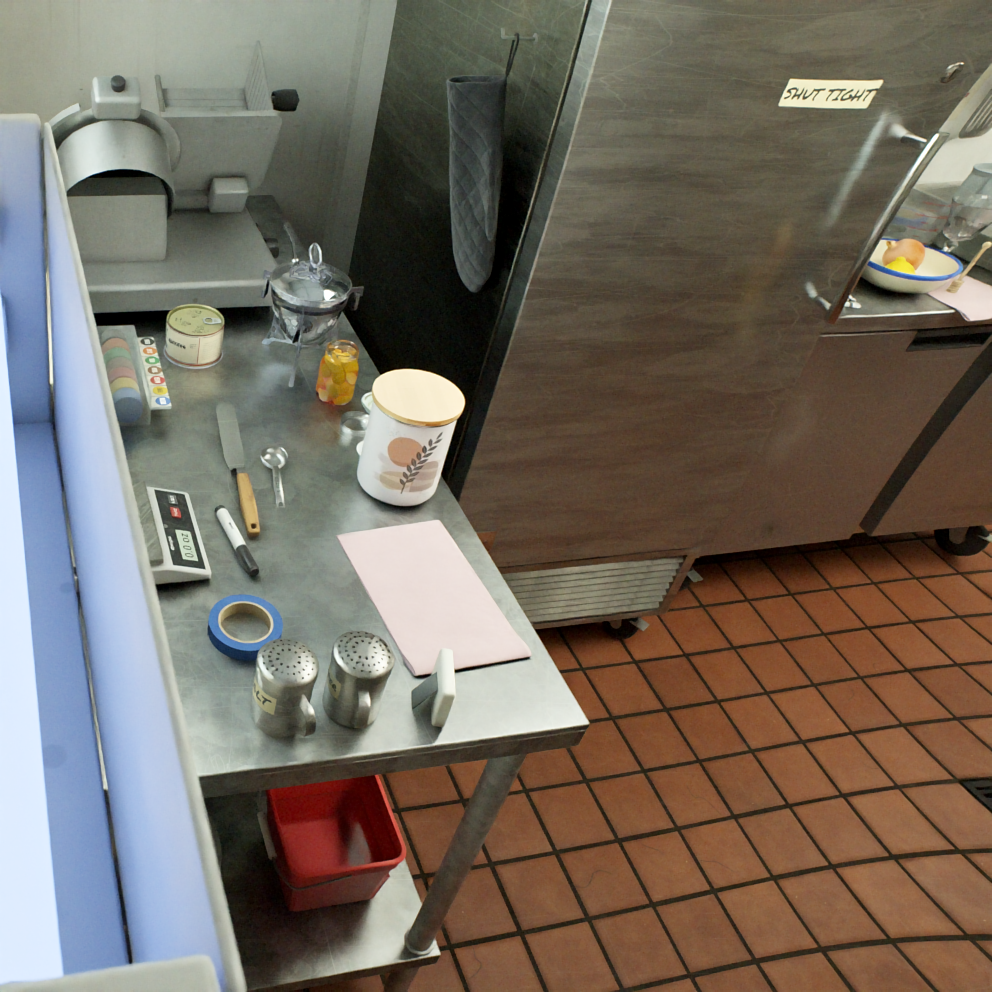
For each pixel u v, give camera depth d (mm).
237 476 1430
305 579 1313
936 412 2357
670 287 1700
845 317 2016
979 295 2119
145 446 1515
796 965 1854
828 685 2416
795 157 1570
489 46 1683
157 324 1798
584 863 2007
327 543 1370
